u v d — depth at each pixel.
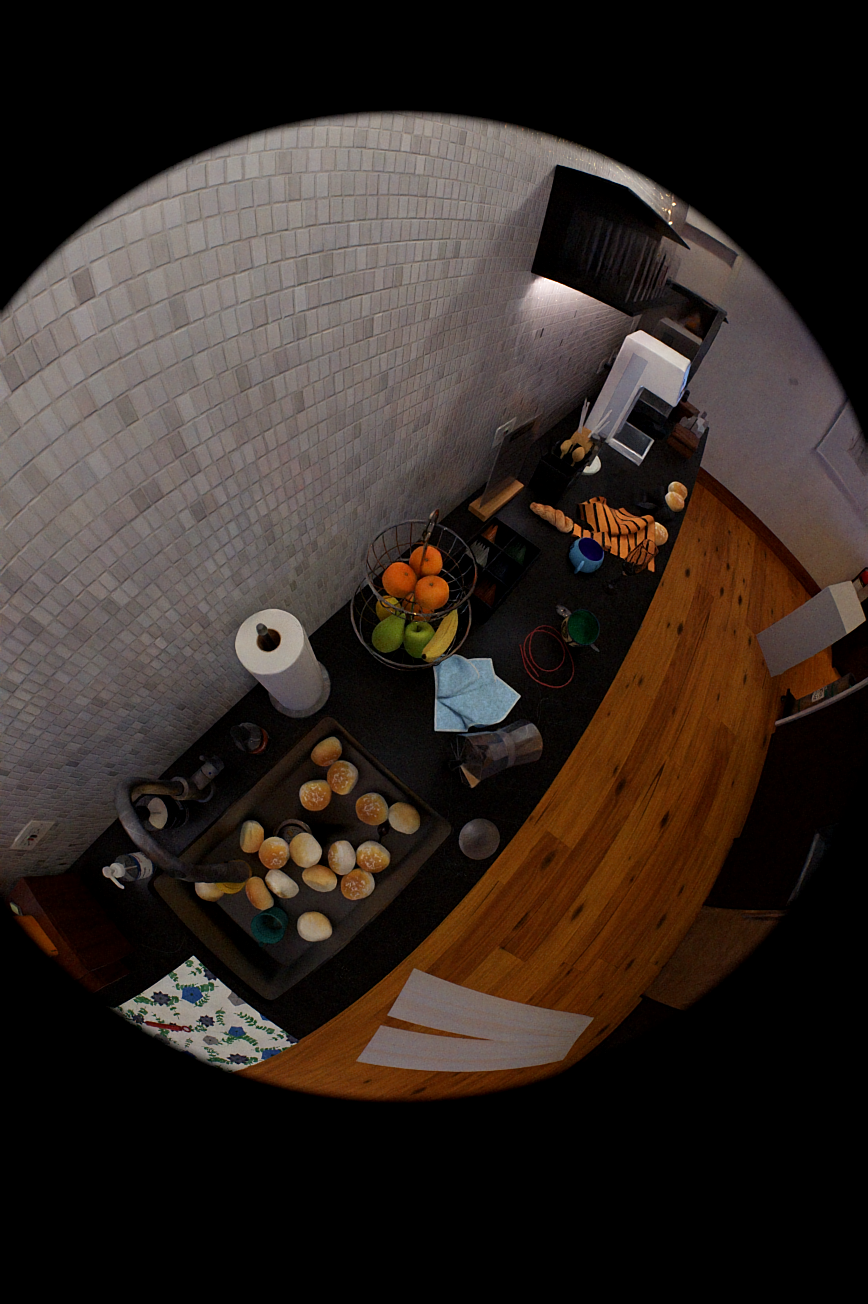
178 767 0.719
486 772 0.653
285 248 0.243
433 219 0.314
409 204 0.276
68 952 0.305
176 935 0.532
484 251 0.414
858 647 1.621
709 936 0.946
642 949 1.121
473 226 0.358
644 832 1.435
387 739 0.795
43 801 0.402
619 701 1.761
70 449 0.228
